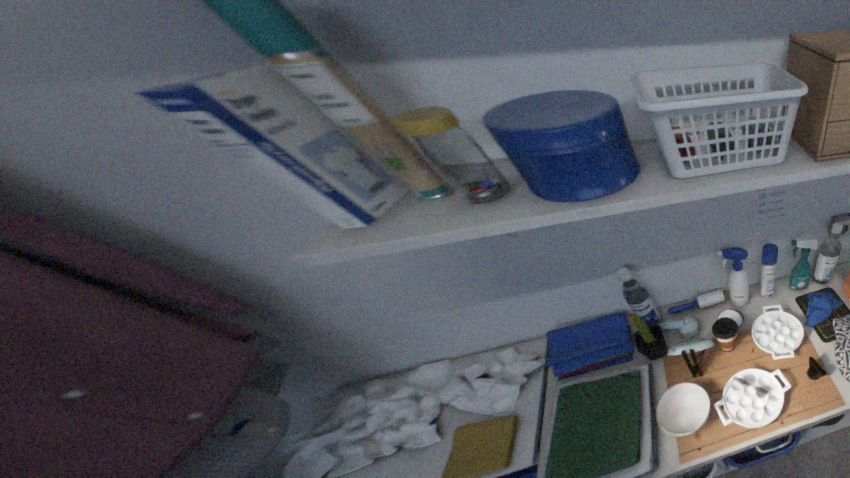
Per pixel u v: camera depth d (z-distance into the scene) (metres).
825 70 0.411
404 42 0.378
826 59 0.403
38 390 0.333
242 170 0.422
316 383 0.770
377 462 0.677
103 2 0.297
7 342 0.326
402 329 0.724
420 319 0.718
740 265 0.832
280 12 0.277
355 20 0.353
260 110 0.301
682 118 0.512
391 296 0.646
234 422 0.501
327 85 0.312
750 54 0.508
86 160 0.371
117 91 0.340
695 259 0.859
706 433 0.717
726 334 0.761
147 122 0.363
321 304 0.611
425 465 0.673
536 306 0.805
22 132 0.341
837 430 1.599
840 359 0.849
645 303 0.811
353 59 0.376
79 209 0.401
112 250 0.399
